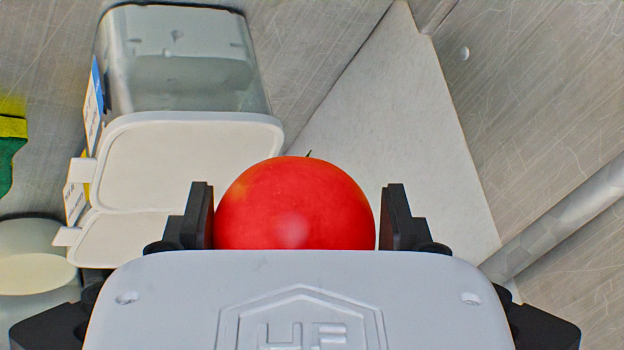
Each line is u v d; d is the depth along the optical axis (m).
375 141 0.757
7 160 0.764
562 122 0.549
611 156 0.512
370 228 0.299
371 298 0.209
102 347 0.192
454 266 0.225
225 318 0.201
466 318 0.204
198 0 0.678
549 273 0.554
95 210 0.740
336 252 0.229
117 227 0.771
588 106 0.529
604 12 0.521
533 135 0.572
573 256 0.536
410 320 0.201
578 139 0.536
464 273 0.222
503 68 0.601
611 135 0.512
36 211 0.903
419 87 0.700
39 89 0.731
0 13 0.644
